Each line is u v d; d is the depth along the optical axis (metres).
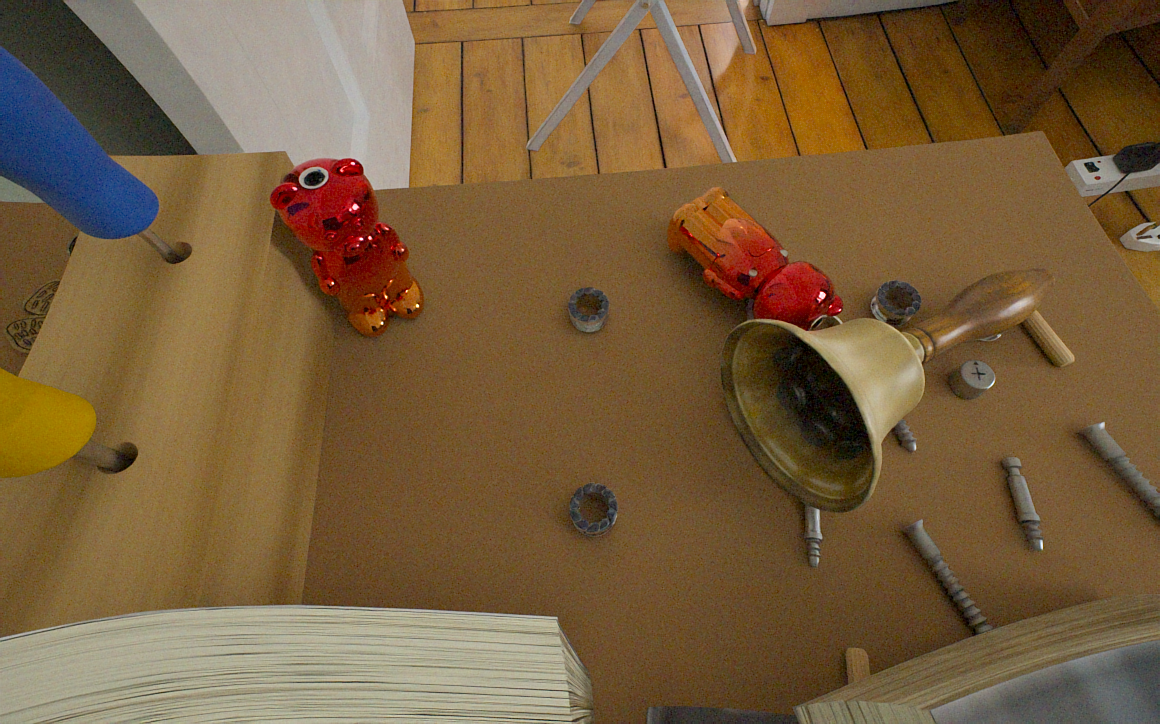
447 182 1.356
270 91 0.771
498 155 1.392
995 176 0.371
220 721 0.094
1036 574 0.271
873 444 0.221
